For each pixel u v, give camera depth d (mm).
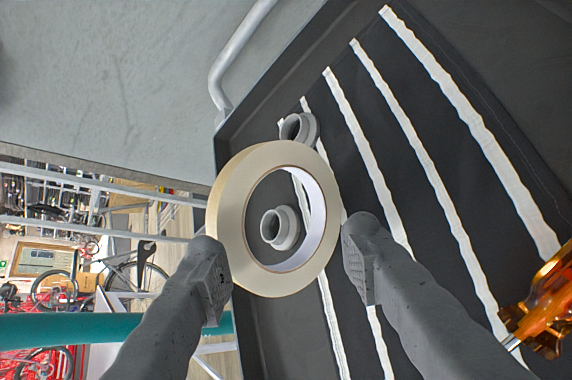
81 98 459
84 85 440
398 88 230
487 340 63
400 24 238
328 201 242
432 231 188
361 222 139
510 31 168
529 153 149
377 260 116
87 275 5988
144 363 75
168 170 679
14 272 7168
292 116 305
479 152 172
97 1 340
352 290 228
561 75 144
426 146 203
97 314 456
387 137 231
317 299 255
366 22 272
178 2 367
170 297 110
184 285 119
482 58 180
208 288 121
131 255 4267
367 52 263
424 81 212
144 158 626
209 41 428
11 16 330
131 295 2009
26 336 377
